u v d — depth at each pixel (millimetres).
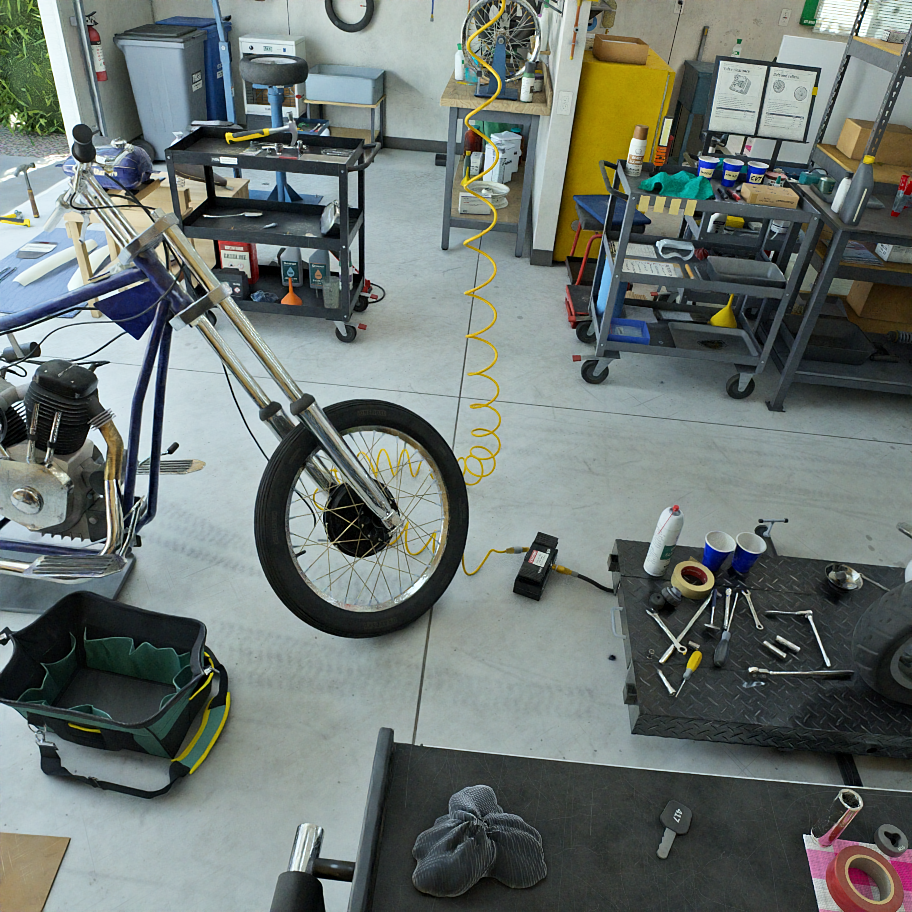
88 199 1662
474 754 633
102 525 2006
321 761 1757
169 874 1522
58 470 1894
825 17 5257
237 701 1871
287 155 3088
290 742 1791
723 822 597
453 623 2129
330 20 5512
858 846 565
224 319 3515
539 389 3199
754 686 1794
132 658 1813
